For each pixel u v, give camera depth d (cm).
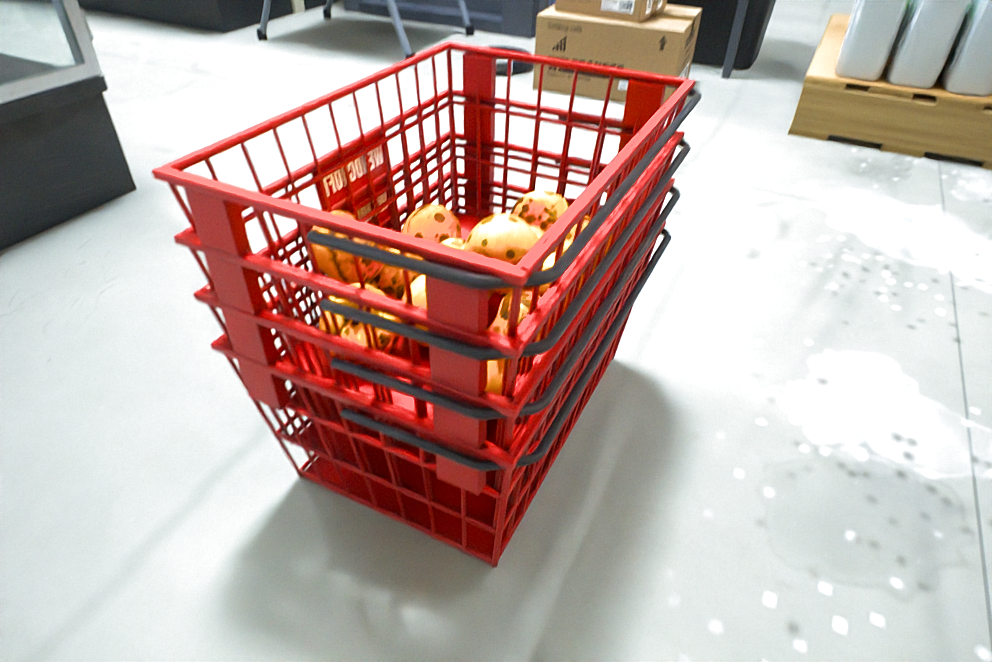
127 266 106.8
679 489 72.8
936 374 89.5
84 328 93.5
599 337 68.1
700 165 144.8
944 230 123.0
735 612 61.4
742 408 83.4
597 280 48.8
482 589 62.7
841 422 81.7
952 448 78.6
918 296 104.9
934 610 62.0
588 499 71.4
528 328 42.7
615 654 58.0
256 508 69.5
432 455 60.9
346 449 68.6
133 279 103.8
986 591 63.7
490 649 58.1
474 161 83.5
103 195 123.2
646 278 69.7
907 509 71.3
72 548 65.2
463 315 41.5
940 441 79.5
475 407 45.4
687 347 93.1
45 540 65.9
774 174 141.8
